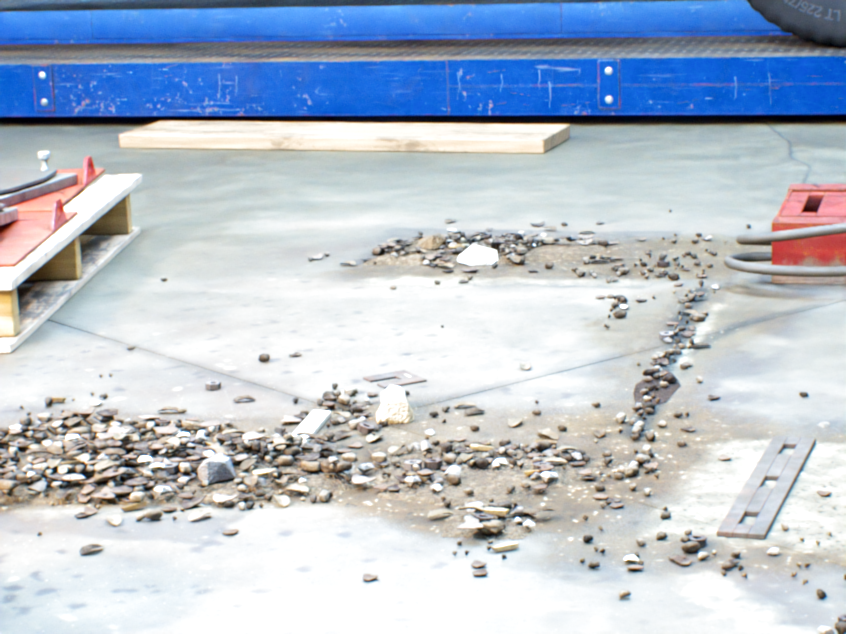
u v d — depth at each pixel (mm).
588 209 4881
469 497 2856
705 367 3484
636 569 2579
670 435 3117
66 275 4251
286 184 5364
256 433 3094
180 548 2715
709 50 6183
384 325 3852
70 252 4240
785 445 3033
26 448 3145
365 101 6281
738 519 2719
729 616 2420
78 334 3873
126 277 4341
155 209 5088
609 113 6117
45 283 4235
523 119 6323
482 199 5056
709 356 3552
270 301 4077
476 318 3879
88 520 2837
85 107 6495
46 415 3236
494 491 2879
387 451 3092
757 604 2452
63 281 4248
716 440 3084
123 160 5843
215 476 2940
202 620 2468
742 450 3032
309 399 3384
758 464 2940
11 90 6540
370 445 3124
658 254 4365
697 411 3235
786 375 3418
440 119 6388
